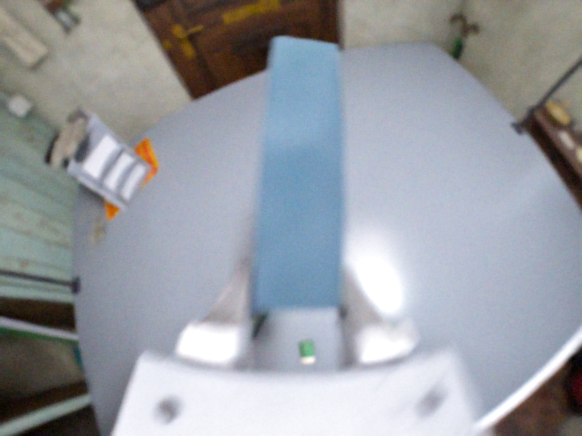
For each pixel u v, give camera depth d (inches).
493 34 29.03
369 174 21.30
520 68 27.69
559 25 16.49
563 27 16.12
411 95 24.37
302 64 3.74
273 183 3.48
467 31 32.56
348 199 20.75
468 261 16.89
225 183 23.27
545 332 12.14
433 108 23.25
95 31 18.75
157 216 23.36
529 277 14.60
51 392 21.70
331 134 3.67
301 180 3.54
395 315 16.70
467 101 23.17
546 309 12.90
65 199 28.98
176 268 20.89
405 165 21.09
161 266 21.21
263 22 33.42
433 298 16.53
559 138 20.82
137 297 20.40
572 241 14.19
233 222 21.63
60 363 30.85
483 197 18.55
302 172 3.55
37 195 22.21
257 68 44.31
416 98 24.10
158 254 21.73
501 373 12.17
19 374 20.96
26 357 23.84
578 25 14.13
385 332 2.56
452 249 17.60
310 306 3.40
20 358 22.58
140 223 23.50
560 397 25.36
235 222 21.60
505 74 32.28
